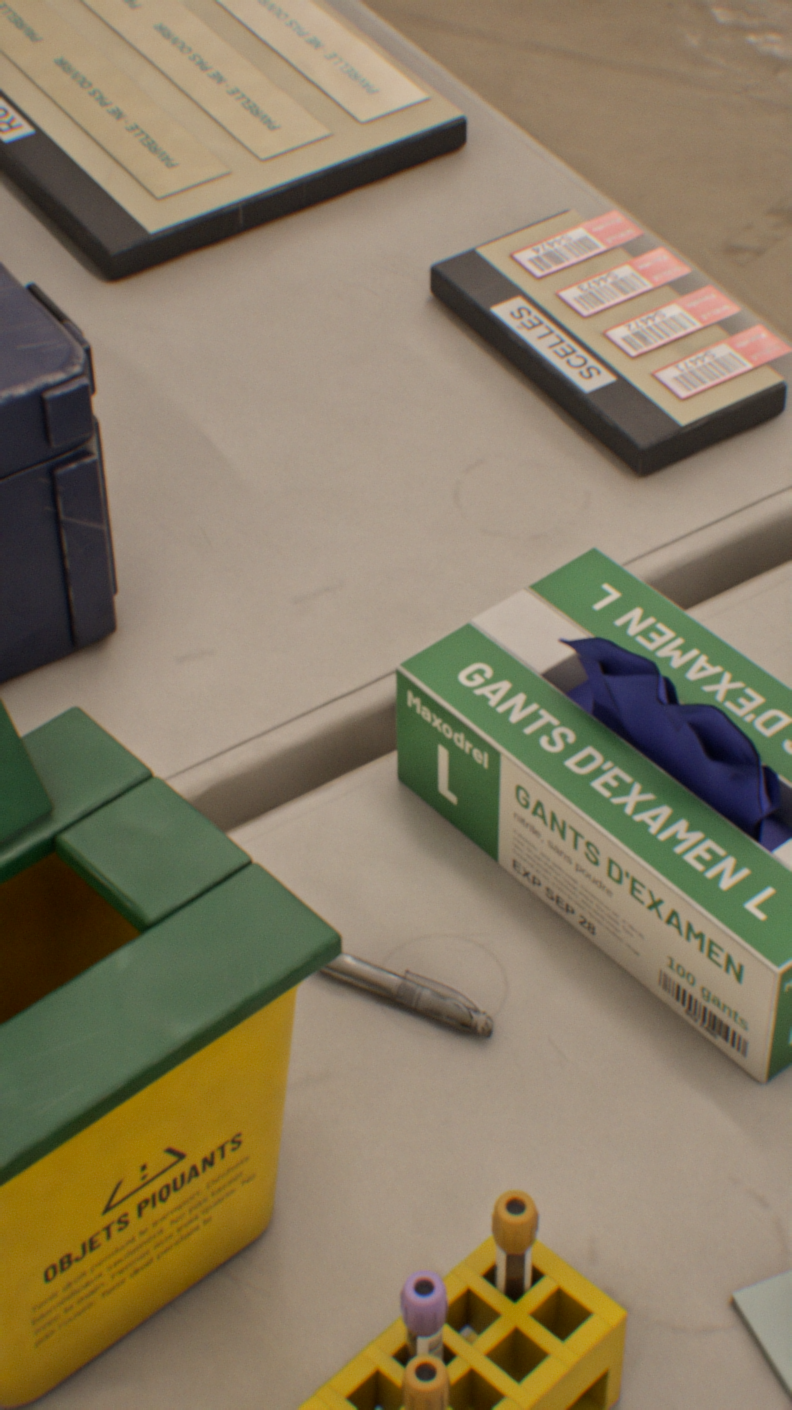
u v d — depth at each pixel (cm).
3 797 101.8
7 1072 94.6
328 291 156.8
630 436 143.9
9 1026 96.0
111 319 155.1
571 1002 119.6
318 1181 113.0
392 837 126.6
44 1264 99.1
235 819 132.3
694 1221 111.4
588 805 117.6
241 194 159.9
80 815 103.3
